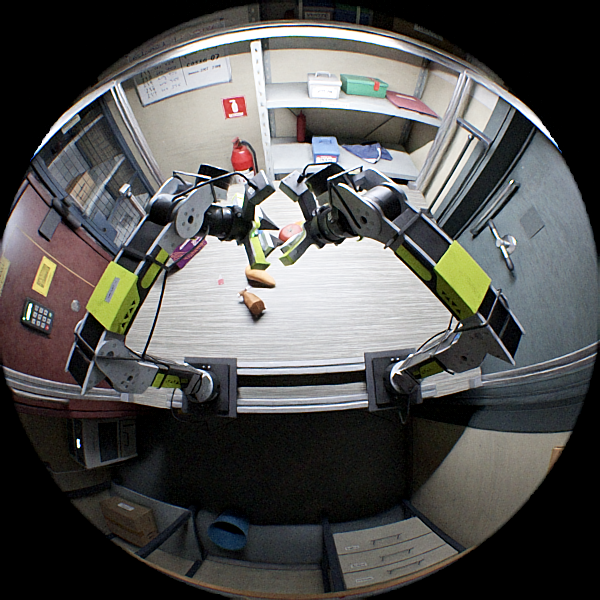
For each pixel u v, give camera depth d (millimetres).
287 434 1310
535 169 400
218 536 861
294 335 721
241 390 653
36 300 402
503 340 193
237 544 830
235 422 1336
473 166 635
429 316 741
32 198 306
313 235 380
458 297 208
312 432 1314
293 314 749
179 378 384
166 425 1302
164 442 1250
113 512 655
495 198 682
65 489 469
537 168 387
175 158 1213
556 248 402
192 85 746
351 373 672
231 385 616
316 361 649
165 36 362
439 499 751
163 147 1105
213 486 1146
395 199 242
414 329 723
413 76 693
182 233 261
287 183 327
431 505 796
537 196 439
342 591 296
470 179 681
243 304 764
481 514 412
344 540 725
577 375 281
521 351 597
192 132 1054
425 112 665
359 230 277
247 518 1031
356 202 245
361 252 844
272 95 703
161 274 817
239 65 692
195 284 796
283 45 600
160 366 325
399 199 253
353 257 835
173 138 1061
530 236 524
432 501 803
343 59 674
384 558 503
